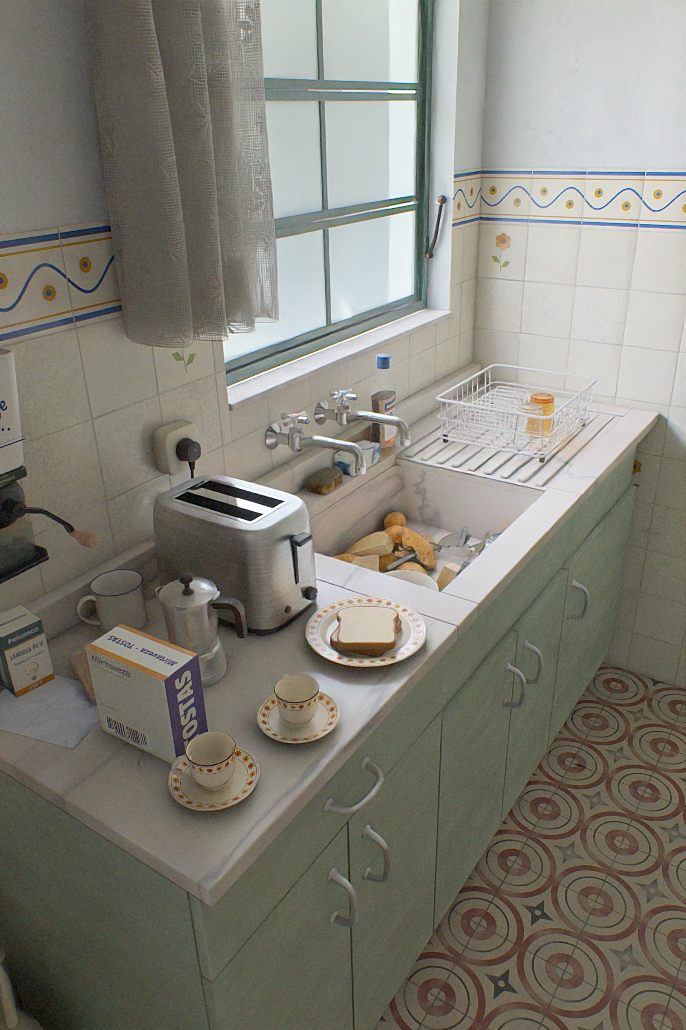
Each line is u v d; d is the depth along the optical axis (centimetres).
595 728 235.6
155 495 147.3
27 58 108.2
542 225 220.1
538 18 201.4
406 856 142.7
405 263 218.8
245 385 168.6
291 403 175.4
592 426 214.0
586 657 227.2
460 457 198.1
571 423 216.5
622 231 209.1
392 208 206.1
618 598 245.2
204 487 139.1
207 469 157.6
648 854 195.4
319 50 168.7
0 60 105.2
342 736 108.4
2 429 105.3
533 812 207.9
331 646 125.7
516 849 197.6
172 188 113.6
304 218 177.6
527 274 227.8
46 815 105.4
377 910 137.0
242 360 171.5
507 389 243.0
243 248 125.9
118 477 138.8
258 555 123.2
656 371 217.9
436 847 156.3
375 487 194.7
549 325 229.9
